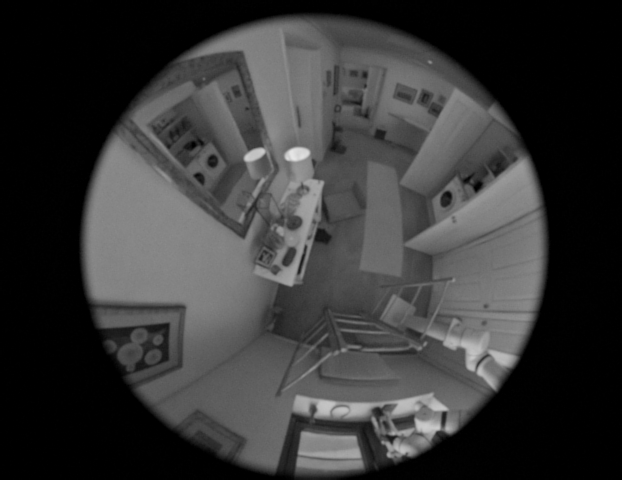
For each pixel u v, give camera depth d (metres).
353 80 2.907
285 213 1.085
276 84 0.422
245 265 0.862
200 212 0.410
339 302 1.595
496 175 0.597
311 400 0.489
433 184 1.697
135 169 0.107
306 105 1.300
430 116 1.485
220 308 0.624
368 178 2.198
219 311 0.614
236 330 0.806
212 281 0.551
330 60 0.757
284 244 0.996
